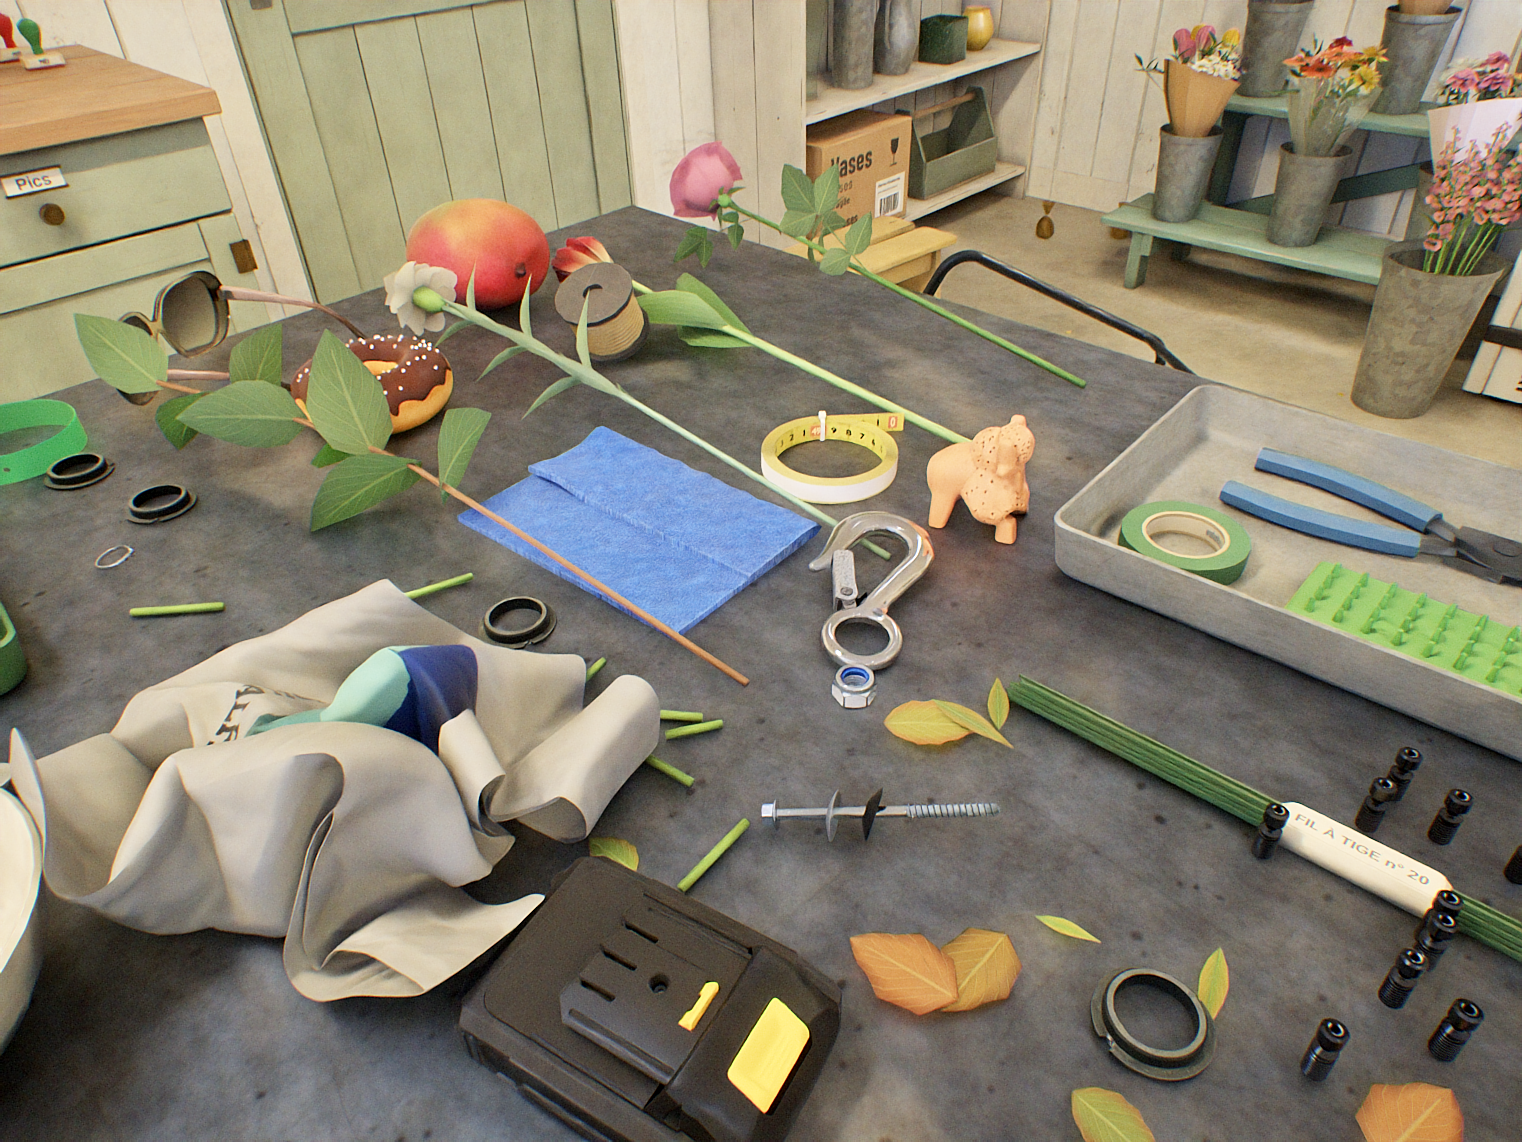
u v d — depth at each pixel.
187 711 0.422
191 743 0.436
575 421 0.713
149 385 0.636
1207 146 2.873
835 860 0.413
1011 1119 0.332
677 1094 0.299
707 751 0.463
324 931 0.376
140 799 0.415
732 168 0.961
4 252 1.516
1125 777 0.443
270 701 0.421
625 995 0.326
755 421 0.705
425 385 0.694
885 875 0.407
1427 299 2.275
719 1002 0.322
